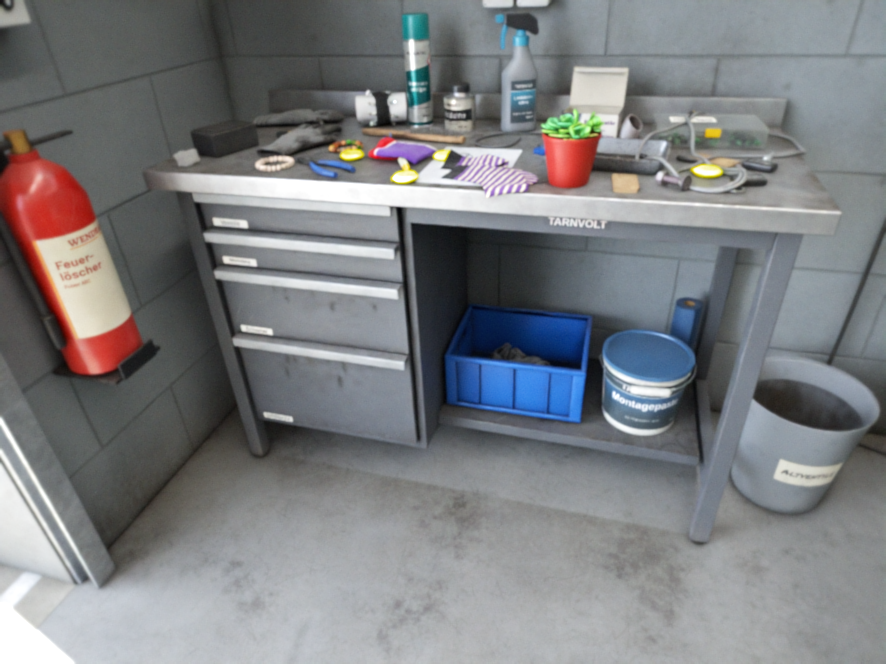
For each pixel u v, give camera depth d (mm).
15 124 1123
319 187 1139
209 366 1773
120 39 1328
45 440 1194
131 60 1364
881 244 1438
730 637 1226
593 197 1004
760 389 1555
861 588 1307
